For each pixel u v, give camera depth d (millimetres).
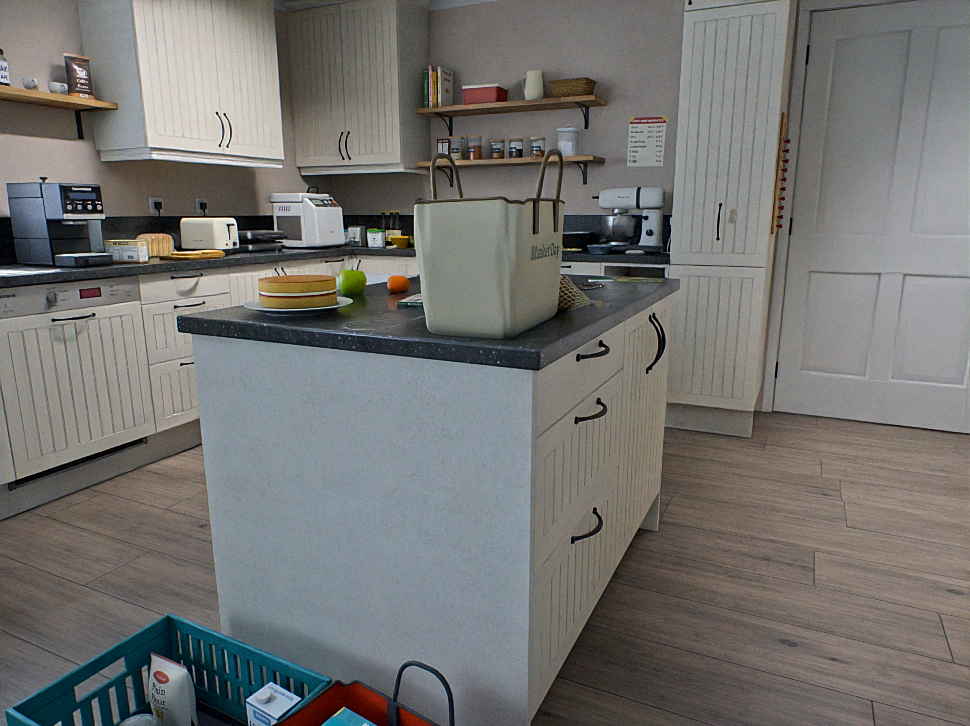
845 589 2036
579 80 3725
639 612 1921
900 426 3576
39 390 2523
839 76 3375
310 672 1326
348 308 1552
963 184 3243
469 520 1241
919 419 3523
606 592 2022
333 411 1332
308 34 4239
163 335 2990
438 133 4391
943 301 3375
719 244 3212
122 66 3050
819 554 2244
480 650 1292
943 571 2137
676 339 3393
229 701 1472
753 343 3235
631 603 1965
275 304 1429
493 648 1277
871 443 3315
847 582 2074
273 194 4085
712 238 3221
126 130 3122
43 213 2701
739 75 3029
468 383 1182
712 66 3069
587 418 1380
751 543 2319
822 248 3560
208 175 3852
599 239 4051
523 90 3989
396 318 1405
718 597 1995
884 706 1555
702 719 1516
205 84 3330
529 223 1167
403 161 4163
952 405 3446
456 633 1310
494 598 1253
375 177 4670
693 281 3299
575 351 1327
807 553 2251
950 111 3208
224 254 3413
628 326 1710
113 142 3176
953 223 3292
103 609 1941
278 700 1300
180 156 3266
